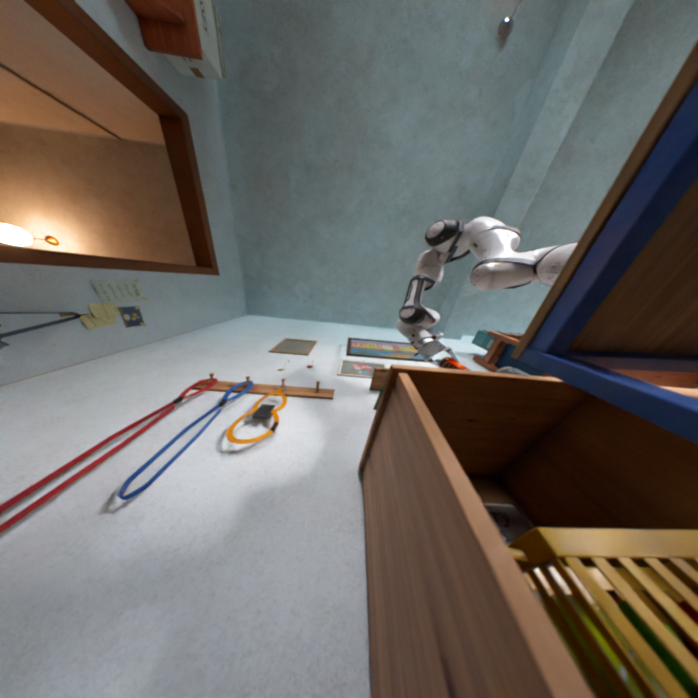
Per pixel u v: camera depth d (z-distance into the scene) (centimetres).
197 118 125.4
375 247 187.9
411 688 15.4
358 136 148.1
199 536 35.6
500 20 121.6
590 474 33.9
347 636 27.1
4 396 63.8
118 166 156.2
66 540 33.3
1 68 98.6
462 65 130.7
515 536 31.2
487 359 134.0
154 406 66.5
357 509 42.5
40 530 34.2
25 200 167.3
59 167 156.3
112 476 43.8
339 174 159.6
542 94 125.2
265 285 206.3
